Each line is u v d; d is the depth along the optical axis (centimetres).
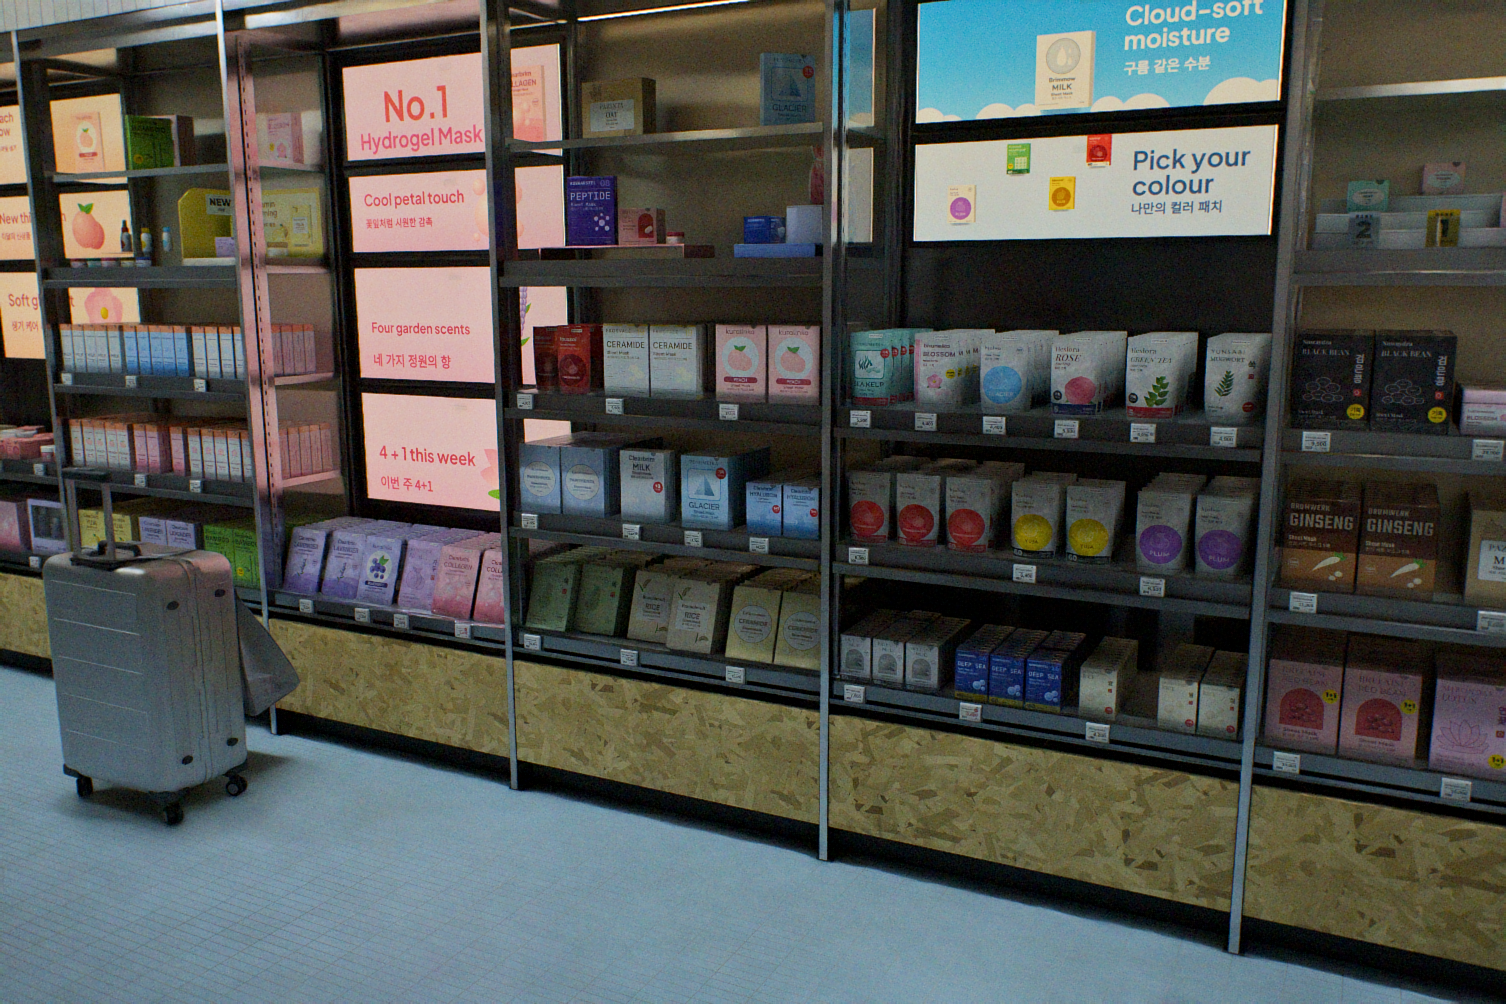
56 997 232.3
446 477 369.9
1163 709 247.0
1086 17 265.4
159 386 368.3
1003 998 231.0
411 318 366.2
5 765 344.7
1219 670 250.5
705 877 278.6
